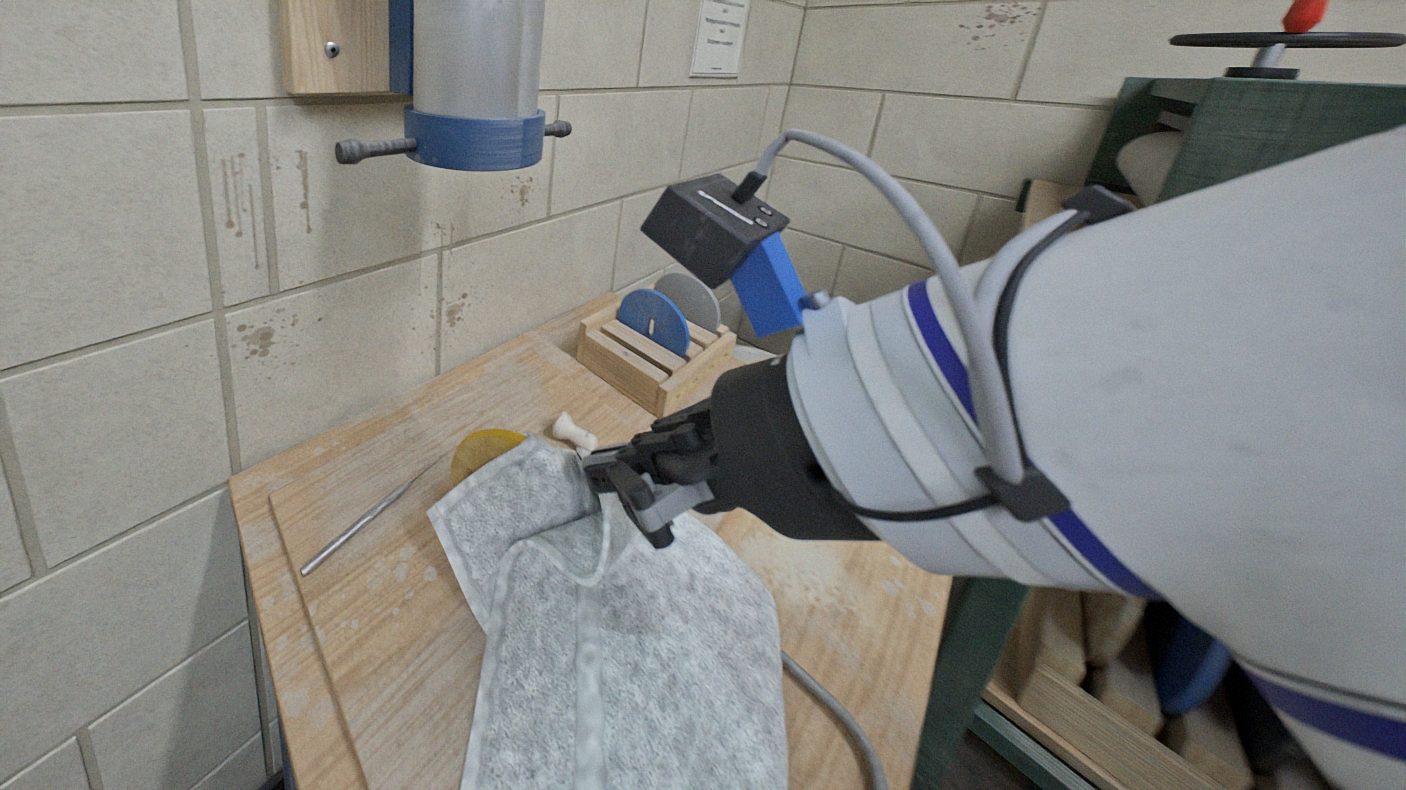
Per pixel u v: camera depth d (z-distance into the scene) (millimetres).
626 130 772
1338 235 105
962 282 131
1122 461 119
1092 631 536
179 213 380
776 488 194
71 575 389
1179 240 125
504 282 660
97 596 405
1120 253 134
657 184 880
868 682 318
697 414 263
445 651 316
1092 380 125
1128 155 695
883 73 1053
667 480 242
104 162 342
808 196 1201
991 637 527
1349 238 104
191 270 396
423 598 346
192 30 360
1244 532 106
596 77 690
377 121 476
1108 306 128
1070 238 151
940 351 154
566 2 614
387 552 376
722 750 273
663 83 813
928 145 1007
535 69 345
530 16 326
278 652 321
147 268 374
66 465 369
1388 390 94
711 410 226
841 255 1160
